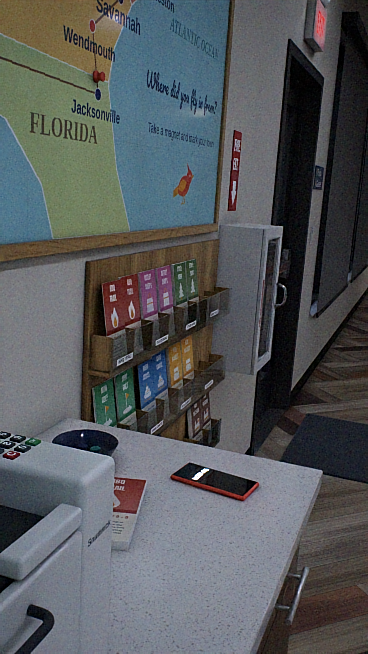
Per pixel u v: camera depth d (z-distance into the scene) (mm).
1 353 1228
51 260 1348
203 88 2012
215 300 2275
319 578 2475
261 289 2389
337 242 5308
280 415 4245
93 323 1530
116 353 1573
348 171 5353
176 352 2061
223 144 2243
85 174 1407
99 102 1420
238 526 1064
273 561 970
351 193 5766
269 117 2870
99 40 1384
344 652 2084
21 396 1313
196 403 2327
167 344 1849
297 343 4431
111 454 1248
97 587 660
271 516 1104
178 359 2077
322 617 2248
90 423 1469
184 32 1810
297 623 2208
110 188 1524
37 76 1194
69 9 1261
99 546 651
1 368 1235
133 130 1596
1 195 1142
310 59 3525
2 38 1087
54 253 1315
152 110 1683
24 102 1168
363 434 3990
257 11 2477
